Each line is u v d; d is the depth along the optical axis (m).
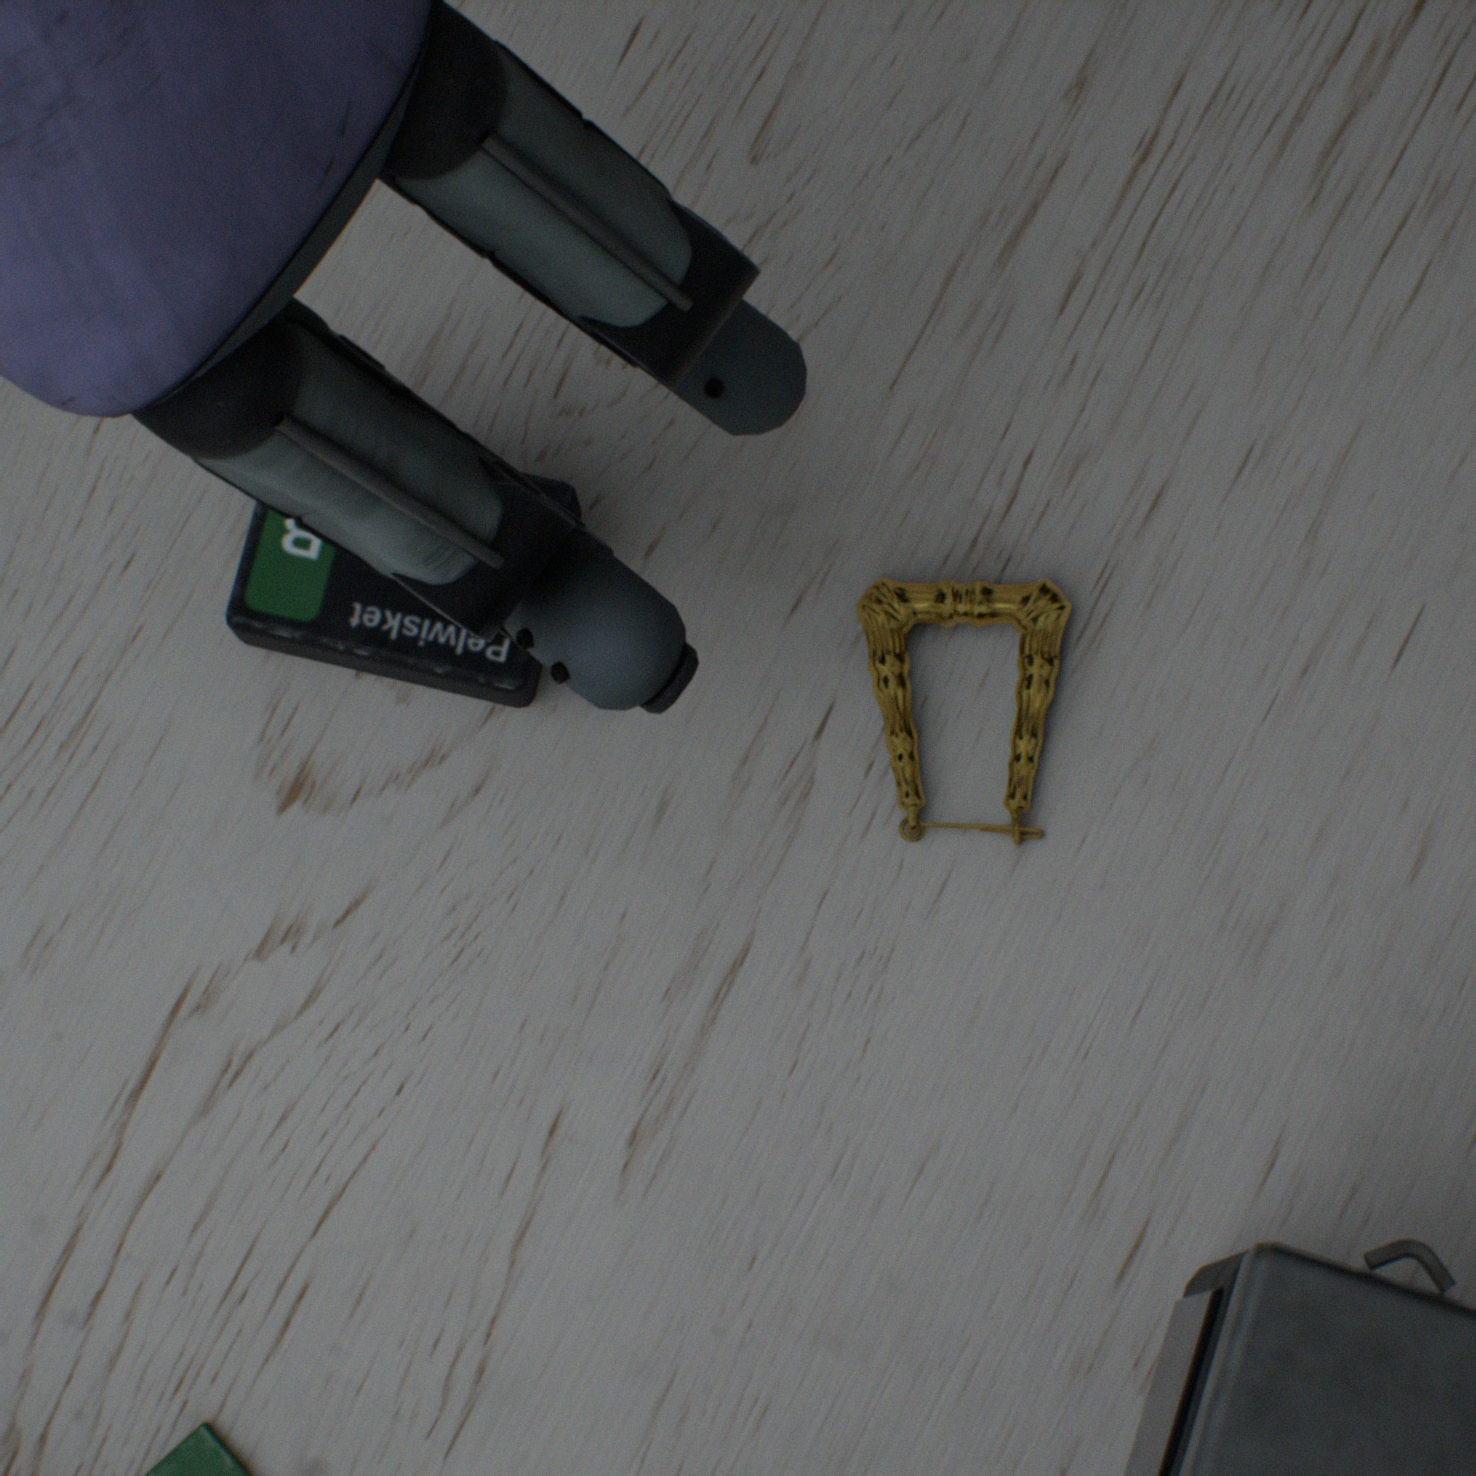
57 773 0.492
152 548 0.497
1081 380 0.498
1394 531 0.492
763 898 0.485
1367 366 0.497
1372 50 0.506
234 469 0.366
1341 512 0.493
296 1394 0.474
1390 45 0.506
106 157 0.326
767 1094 0.480
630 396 0.499
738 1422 0.471
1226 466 0.494
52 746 0.492
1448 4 0.507
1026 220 0.502
